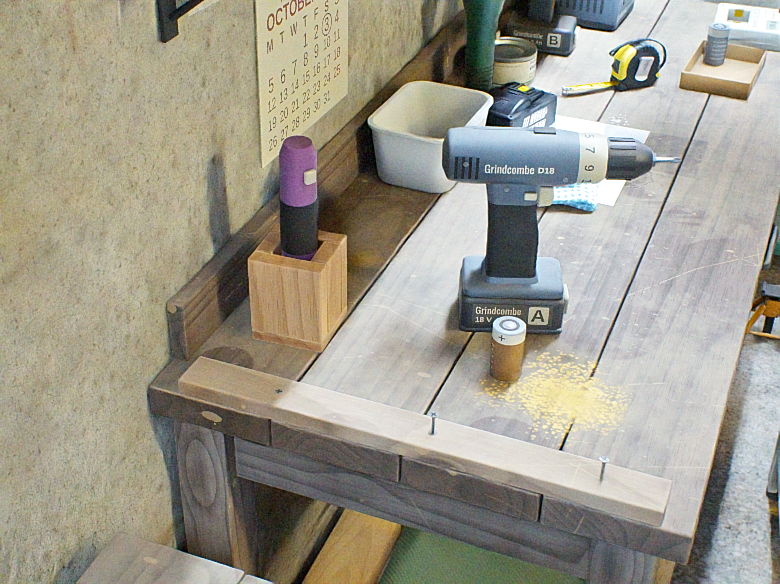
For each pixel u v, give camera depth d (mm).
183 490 1269
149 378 1184
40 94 917
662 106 1759
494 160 1153
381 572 1781
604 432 1126
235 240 1278
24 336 967
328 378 1190
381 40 1591
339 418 1108
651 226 1459
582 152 1154
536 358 1224
